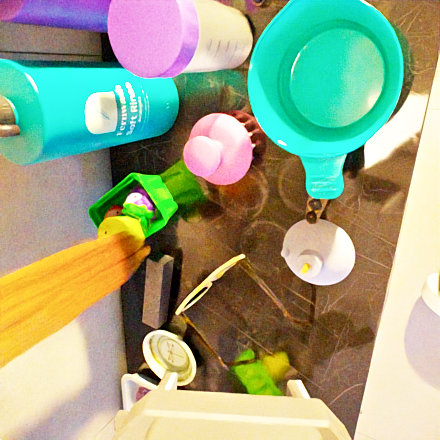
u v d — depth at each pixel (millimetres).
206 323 569
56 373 554
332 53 370
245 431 181
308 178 362
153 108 429
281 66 379
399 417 1391
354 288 443
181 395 207
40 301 356
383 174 388
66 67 347
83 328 583
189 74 452
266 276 493
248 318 529
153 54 306
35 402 530
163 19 292
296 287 478
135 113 405
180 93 466
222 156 425
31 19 306
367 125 347
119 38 316
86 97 348
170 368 624
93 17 343
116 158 547
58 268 366
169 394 207
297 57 386
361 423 1476
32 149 331
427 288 1064
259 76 363
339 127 388
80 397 610
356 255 429
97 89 361
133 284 616
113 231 460
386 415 1413
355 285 441
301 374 518
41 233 482
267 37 341
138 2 298
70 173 502
